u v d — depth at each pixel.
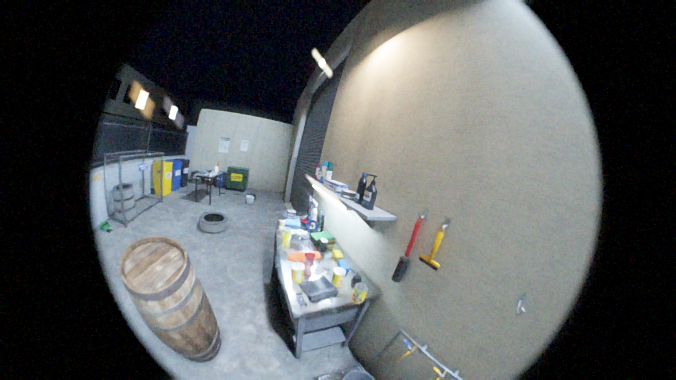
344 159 1.501
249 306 1.089
